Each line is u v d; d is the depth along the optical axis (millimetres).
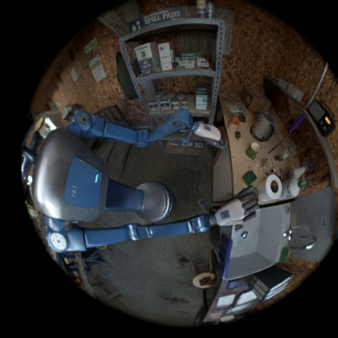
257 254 452
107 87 891
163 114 884
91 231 181
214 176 1351
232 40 390
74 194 154
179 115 385
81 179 202
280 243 304
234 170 583
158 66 546
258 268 256
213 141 475
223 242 471
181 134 1248
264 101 701
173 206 1248
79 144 204
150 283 577
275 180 422
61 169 114
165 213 1075
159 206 1056
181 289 544
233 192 522
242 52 486
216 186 1153
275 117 787
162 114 884
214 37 365
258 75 668
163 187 1235
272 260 257
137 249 946
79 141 205
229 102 945
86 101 980
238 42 389
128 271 658
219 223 336
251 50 420
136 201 929
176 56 545
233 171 581
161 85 1020
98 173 302
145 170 1583
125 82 784
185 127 421
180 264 851
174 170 1561
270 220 532
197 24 202
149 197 1108
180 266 831
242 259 456
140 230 401
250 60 539
